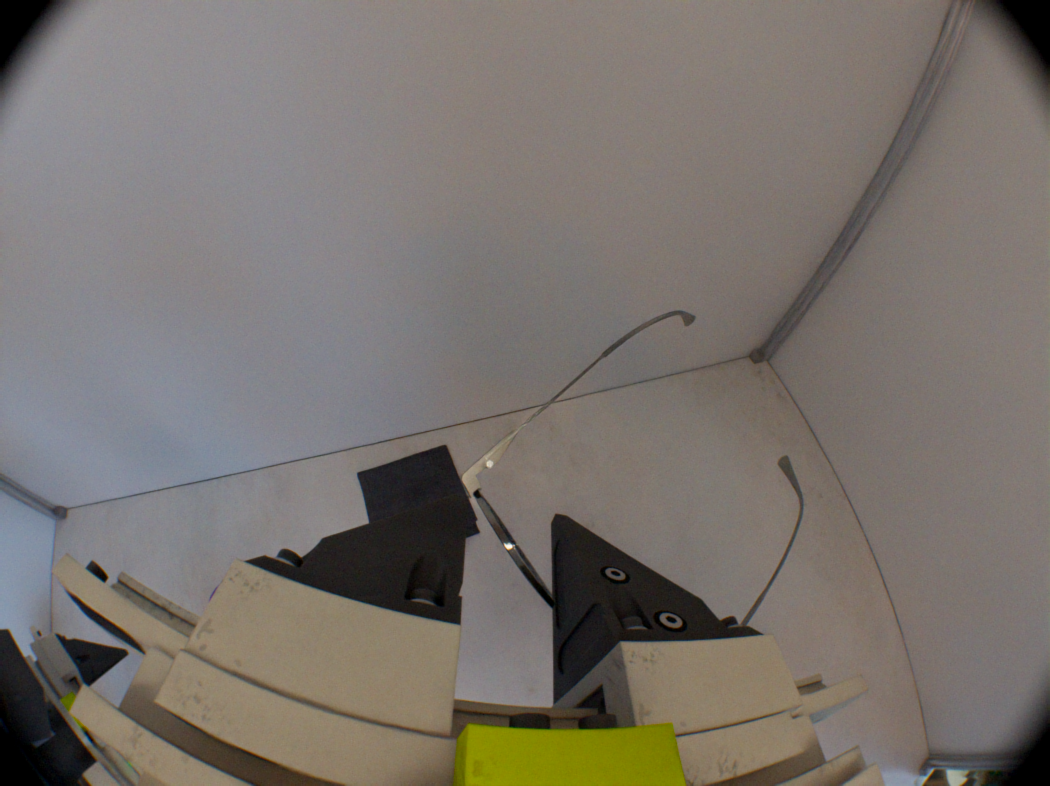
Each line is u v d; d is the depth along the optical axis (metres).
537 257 0.303
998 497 0.209
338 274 0.253
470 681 0.324
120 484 0.335
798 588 0.388
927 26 0.110
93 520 0.324
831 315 0.450
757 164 0.267
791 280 0.443
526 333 0.381
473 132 0.199
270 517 0.392
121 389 0.234
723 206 0.304
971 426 0.252
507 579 0.389
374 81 0.153
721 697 0.052
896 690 0.282
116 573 0.298
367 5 0.114
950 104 0.159
